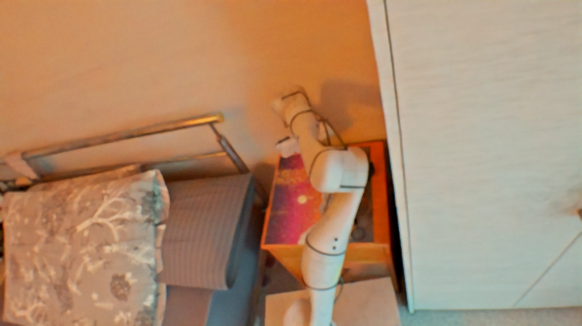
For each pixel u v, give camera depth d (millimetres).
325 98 1087
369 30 864
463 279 859
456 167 468
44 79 1173
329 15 845
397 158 470
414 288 970
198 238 1061
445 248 704
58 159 1671
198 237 1063
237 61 1008
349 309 999
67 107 1297
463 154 443
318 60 967
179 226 1095
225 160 1464
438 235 656
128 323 975
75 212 1110
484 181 487
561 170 441
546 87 333
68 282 1056
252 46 956
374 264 1086
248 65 1015
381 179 1060
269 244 1046
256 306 1250
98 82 1155
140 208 1075
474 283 878
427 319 1202
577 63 303
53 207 1165
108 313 1014
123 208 1066
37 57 1083
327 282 654
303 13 850
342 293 1040
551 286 846
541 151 415
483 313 1143
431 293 996
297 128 702
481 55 316
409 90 367
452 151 441
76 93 1219
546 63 310
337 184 570
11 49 1063
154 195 1178
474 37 302
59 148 1348
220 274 982
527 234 610
